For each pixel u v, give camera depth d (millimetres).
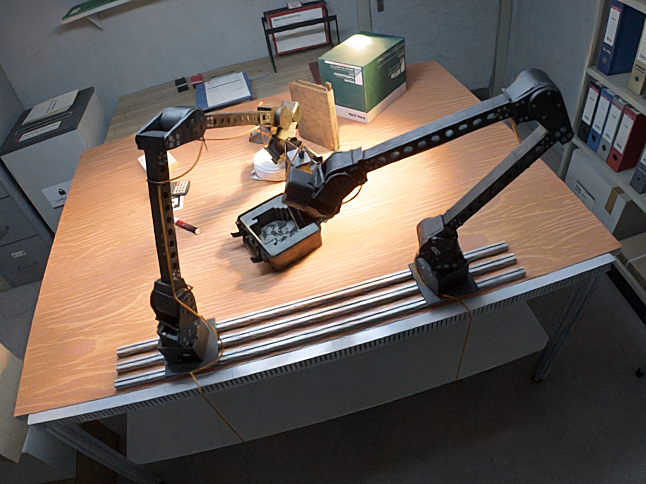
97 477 1535
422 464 1572
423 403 1743
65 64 2285
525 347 1595
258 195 1454
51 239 2436
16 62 2184
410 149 812
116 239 1407
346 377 1628
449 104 1693
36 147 1976
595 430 1529
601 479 1396
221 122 1017
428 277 1041
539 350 1584
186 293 946
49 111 2103
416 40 2682
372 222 1291
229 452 1705
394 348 1684
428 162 1452
